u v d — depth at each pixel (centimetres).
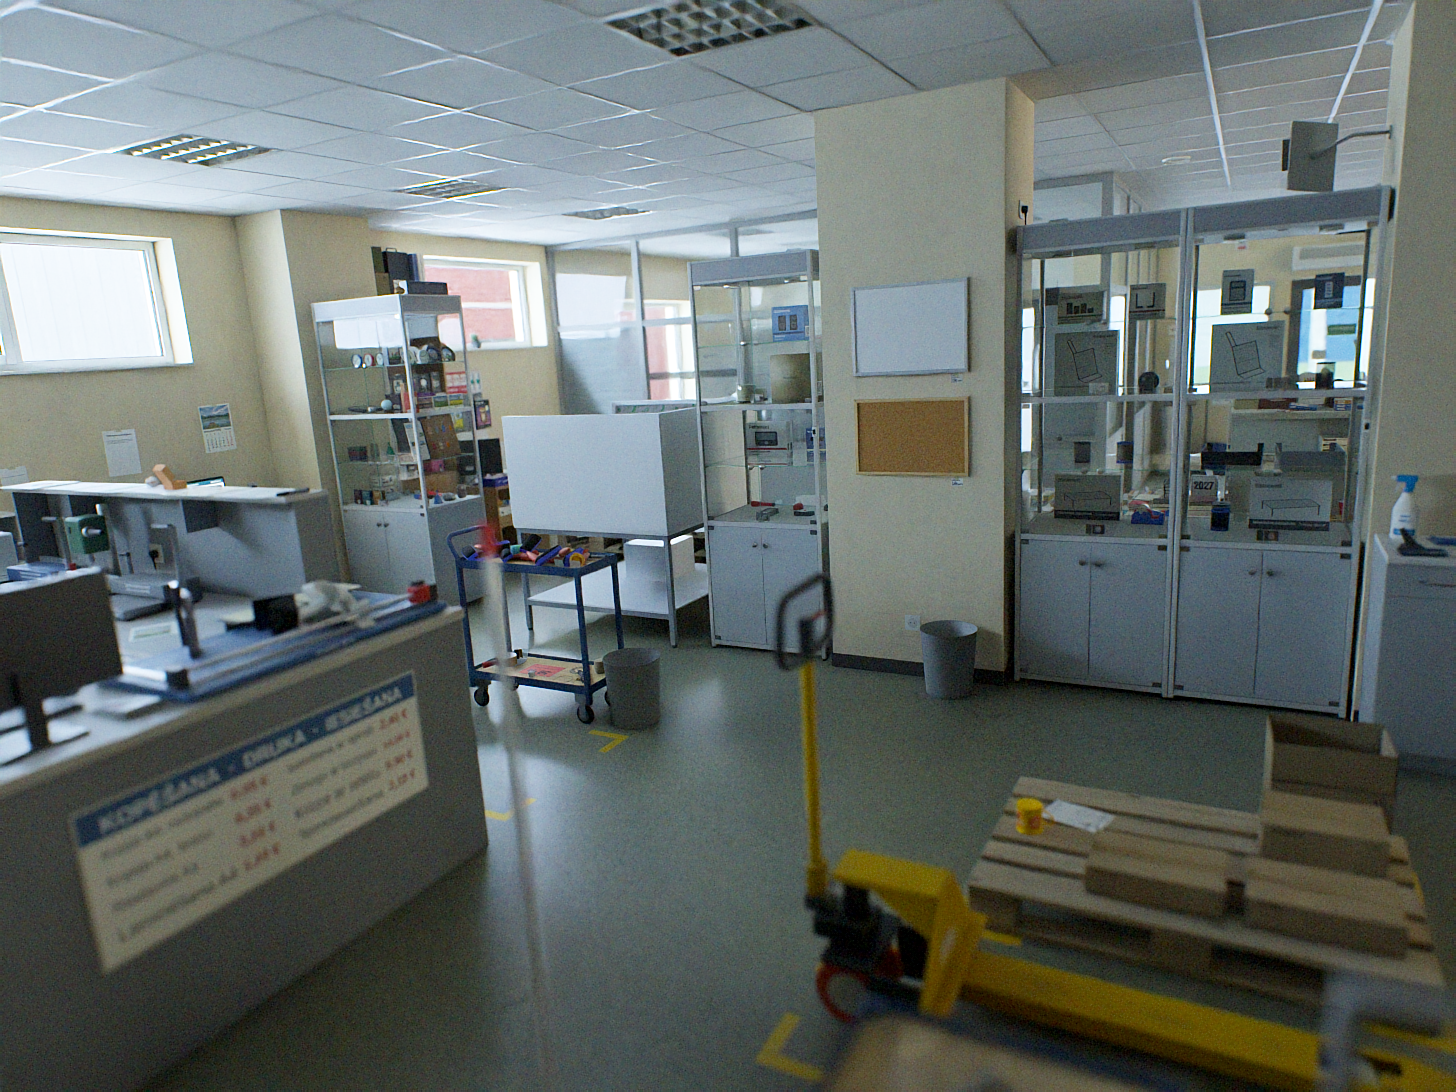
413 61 360.1
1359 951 253.5
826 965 257.0
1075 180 744.0
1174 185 831.8
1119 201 921.0
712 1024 261.7
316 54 345.2
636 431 566.9
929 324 472.7
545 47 353.2
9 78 351.4
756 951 291.8
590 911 318.0
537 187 647.6
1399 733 374.4
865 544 515.5
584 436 586.7
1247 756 399.9
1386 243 400.2
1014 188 459.9
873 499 507.8
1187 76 454.3
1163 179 791.3
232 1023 273.4
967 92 442.4
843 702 485.9
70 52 327.4
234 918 272.3
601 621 658.0
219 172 536.8
